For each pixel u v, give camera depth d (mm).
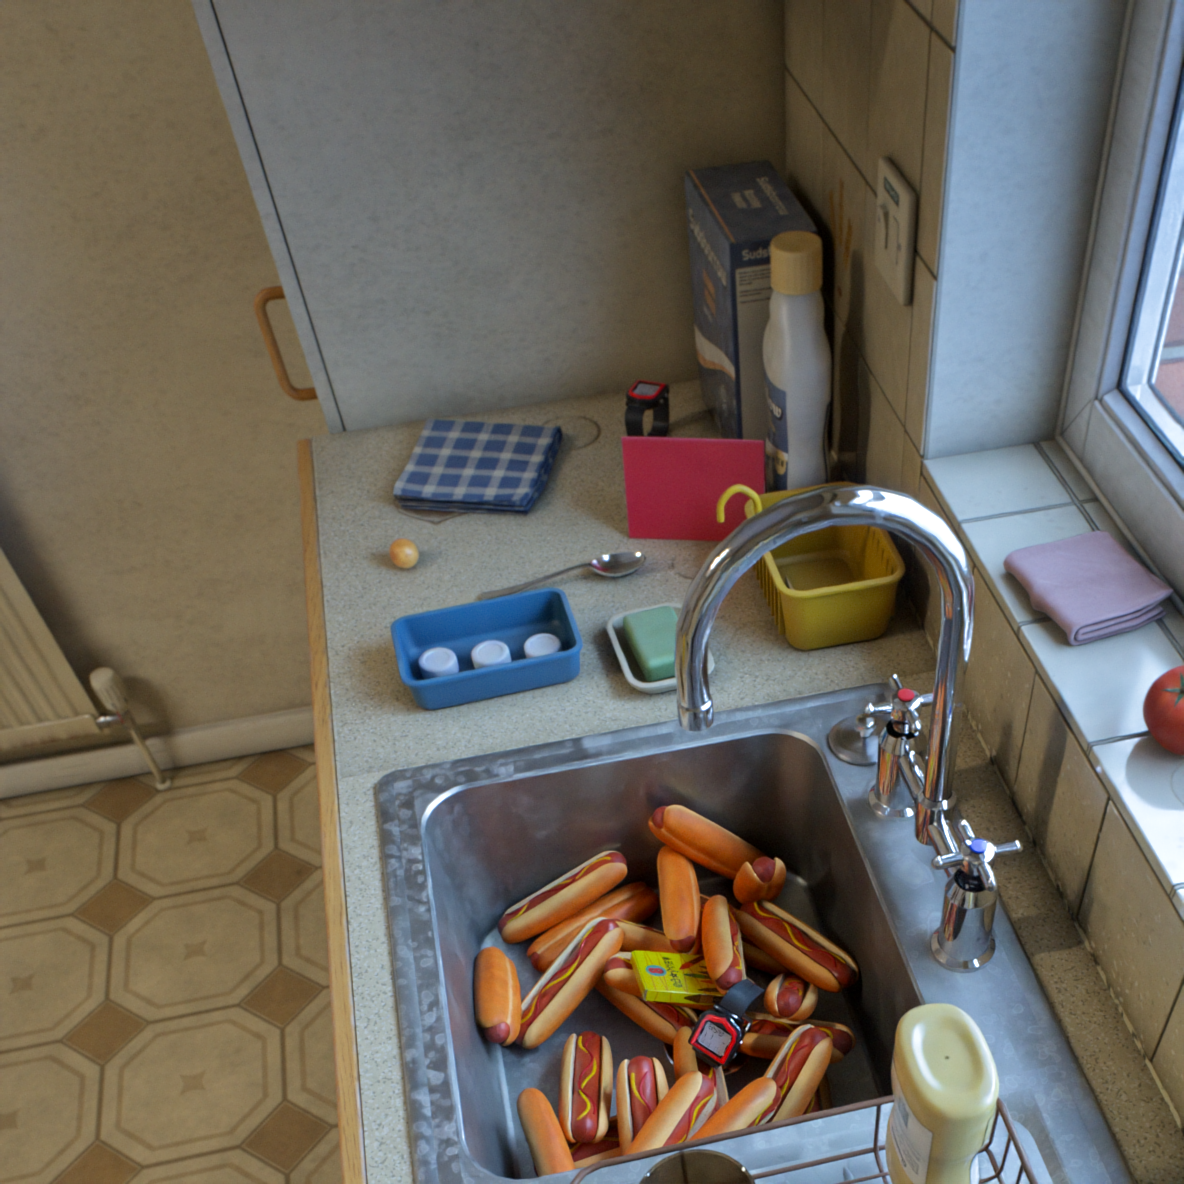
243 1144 2001
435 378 1471
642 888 1261
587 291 1436
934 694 910
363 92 1240
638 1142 1020
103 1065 2094
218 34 1180
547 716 1194
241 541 2184
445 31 1218
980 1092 661
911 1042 680
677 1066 1112
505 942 1258
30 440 1973
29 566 2129
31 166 1702
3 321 1837
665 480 1312
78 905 2301
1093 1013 981
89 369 1915
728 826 1252
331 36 1200
